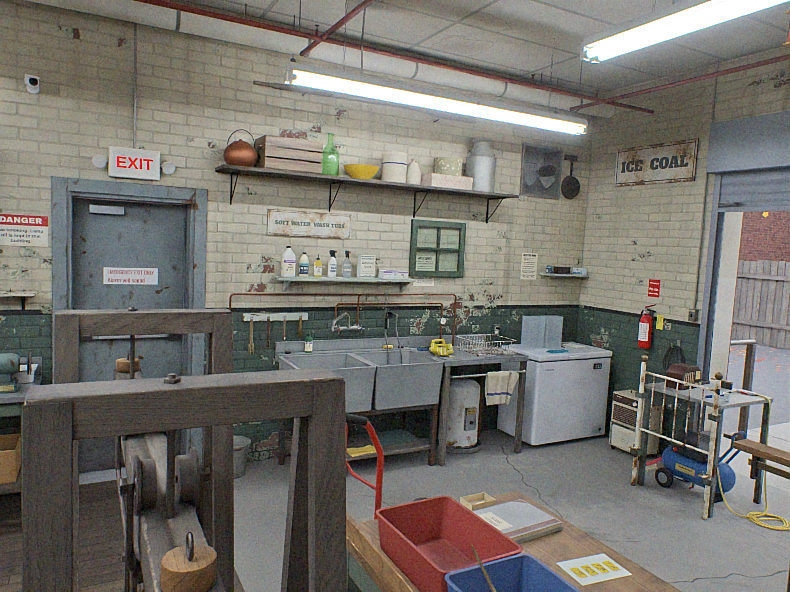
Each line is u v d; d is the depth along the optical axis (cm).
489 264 554.7
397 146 496.1
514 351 503.3
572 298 609.6
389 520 175.5
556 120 448.0
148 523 99.4
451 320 540.7
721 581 325.7
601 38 273.2
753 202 447.5
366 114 480.0
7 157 368.4
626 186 561.3
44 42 371.5
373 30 446.8
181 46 409.2
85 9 360.6
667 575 329.0
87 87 385.1
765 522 401.6
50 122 377.3
